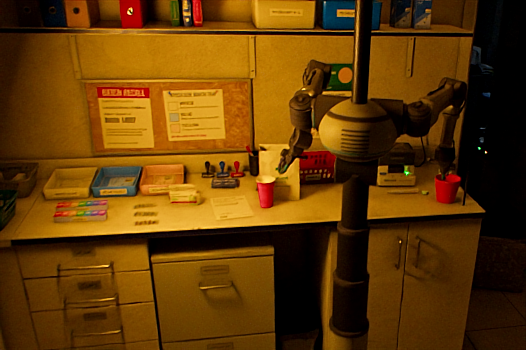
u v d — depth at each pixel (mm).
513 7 4314
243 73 2484
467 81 2713
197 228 2105
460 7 2558
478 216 2337
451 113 1974
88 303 2163
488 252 3490
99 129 2447
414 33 2302
